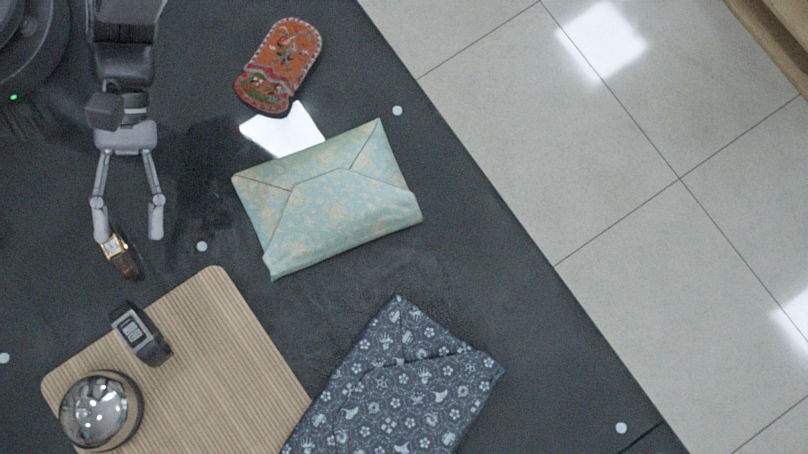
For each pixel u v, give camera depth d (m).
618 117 1.954
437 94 1.962
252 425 0.792
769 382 1.821
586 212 1.902
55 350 0.819
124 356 0.805
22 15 0.836
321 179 0.827
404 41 1.991
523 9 2.012
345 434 0.775
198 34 0.895
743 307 1.857
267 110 0.854
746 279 1.871
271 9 0.902
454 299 0.834
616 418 0.810
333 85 0.884
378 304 0.833
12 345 0.820
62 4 0.867
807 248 1.888
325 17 0.901
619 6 2.017
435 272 0.840
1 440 0.800
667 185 1.918
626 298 1.859
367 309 0.831
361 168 0.838
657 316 1.851
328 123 0.874
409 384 0.789
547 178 1.919
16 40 0.830
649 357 1.830
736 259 1.881
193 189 0.857
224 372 0.802
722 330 1.845
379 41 0.895
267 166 0.845
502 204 0.857
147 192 0.856
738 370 1.826
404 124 0.875
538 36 1.997
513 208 1.902
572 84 1.971
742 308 1.856
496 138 1.939
